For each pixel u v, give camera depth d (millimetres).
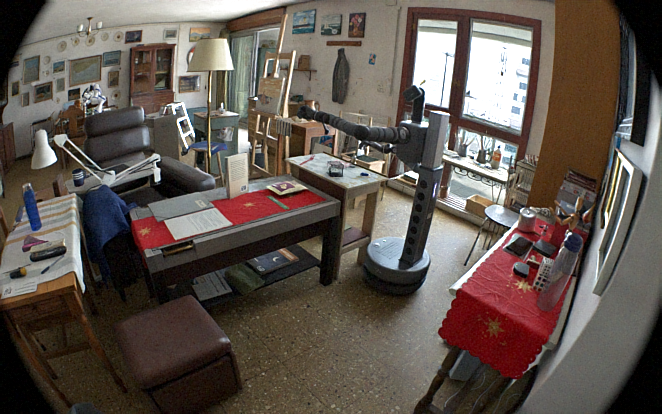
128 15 3862
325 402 1240
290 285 2036
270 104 3147
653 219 317
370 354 1542
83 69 4438
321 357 1503
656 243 313
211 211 1576
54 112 4289
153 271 1187
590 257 818
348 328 1718
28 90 3602
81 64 4354
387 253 2084
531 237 1167
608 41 936
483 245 2640
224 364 1074
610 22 876
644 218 335
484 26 3883
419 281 2012
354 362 1485
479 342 797
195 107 6695
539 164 1486
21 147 3883
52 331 1170
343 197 1874
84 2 2325
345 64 3908
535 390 552
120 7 3172
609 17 867
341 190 1874
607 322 405
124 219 1383
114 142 1902
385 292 2046
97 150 1794
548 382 517
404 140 1679
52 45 3643
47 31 2942
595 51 1027
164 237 1301
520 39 3890
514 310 746
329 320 1769
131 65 4990
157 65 5625
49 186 2973
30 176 3212
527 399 569
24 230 940
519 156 2587
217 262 1441
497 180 2411
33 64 3456
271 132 4469
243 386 1267
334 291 2021
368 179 1971
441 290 2086
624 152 660
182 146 4409
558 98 1299
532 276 899
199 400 1026
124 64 5094
